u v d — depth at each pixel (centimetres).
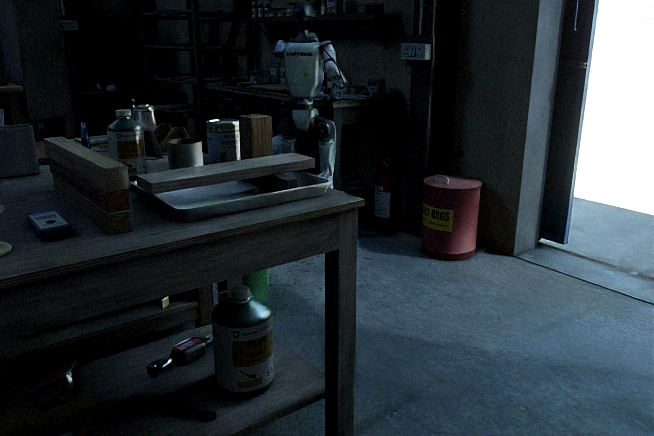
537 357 217.4
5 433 141.4
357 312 252.6
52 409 150.7
